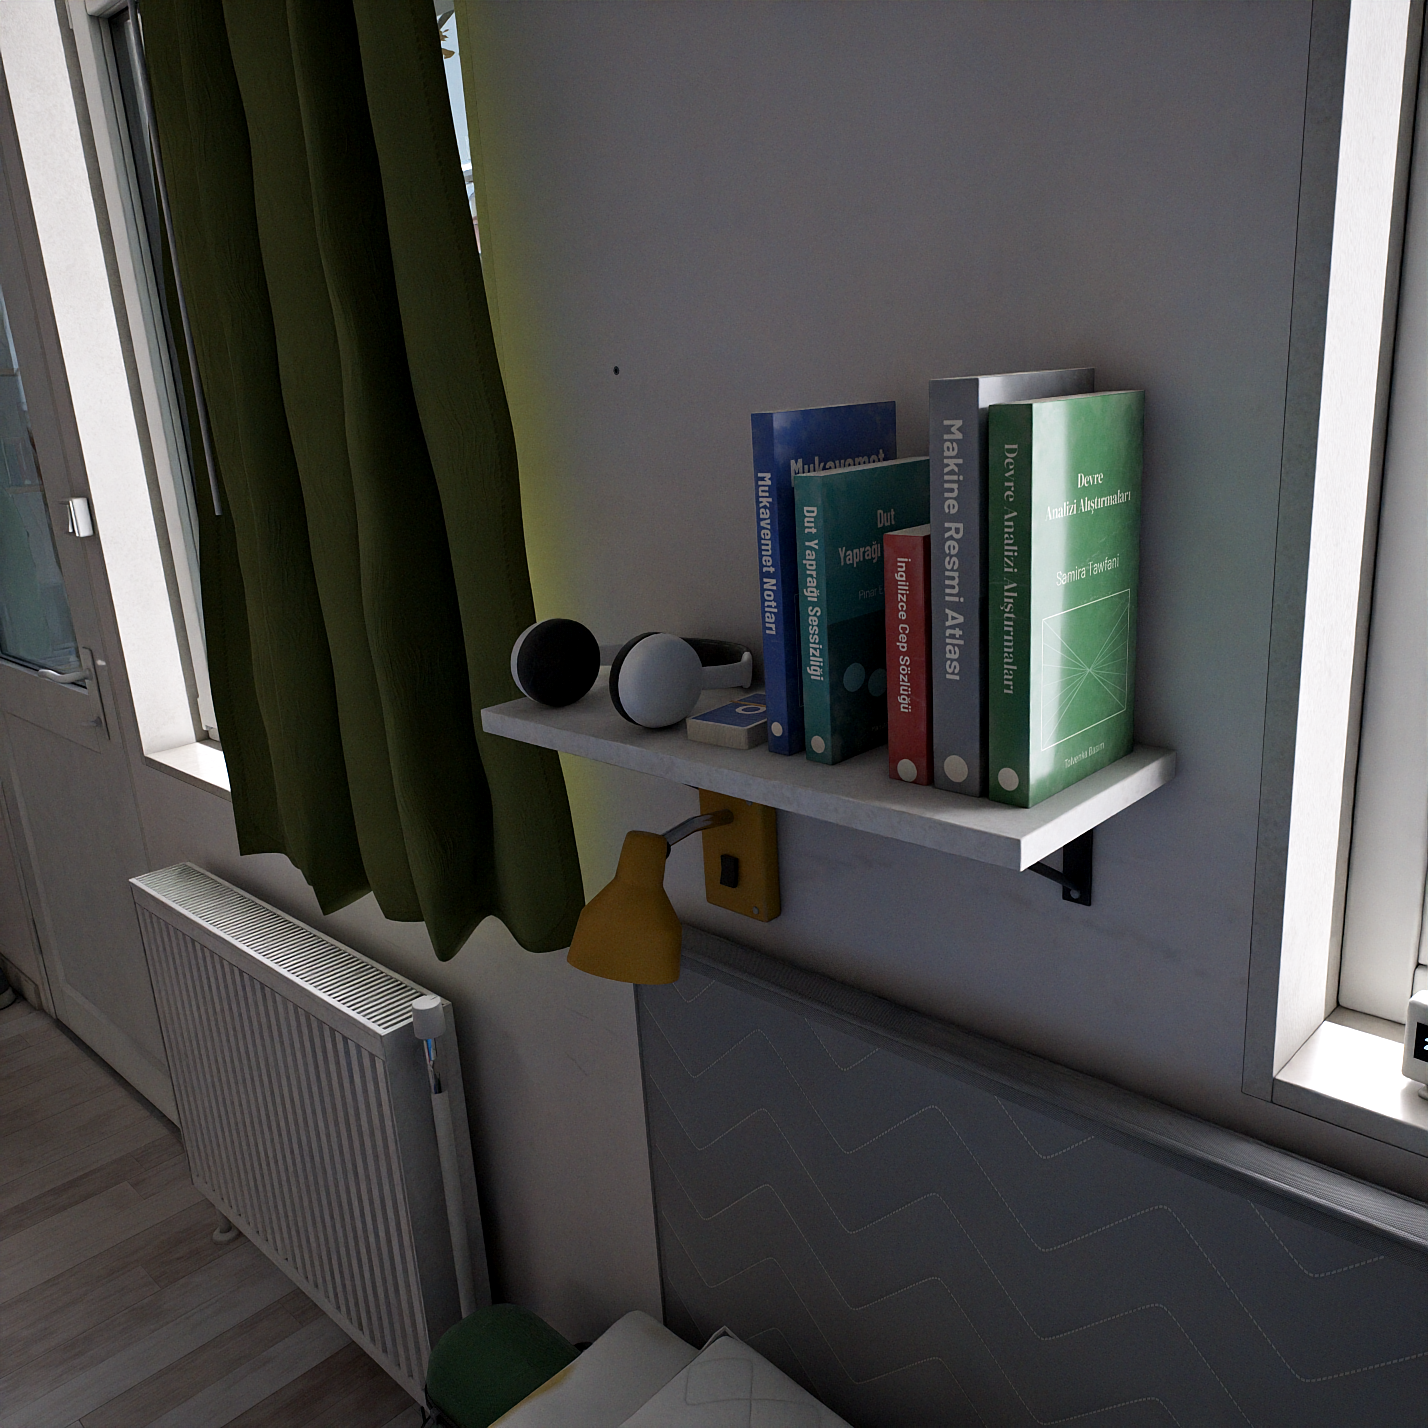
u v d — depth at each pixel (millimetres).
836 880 1065
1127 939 876
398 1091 1517
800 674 847
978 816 717
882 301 891
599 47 1026
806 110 898
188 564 2125
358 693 1267
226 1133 1997
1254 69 685
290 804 1443
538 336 1170
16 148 1954
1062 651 724
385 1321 1705
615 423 1124
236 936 1796
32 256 2017
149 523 2166
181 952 1939
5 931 3313
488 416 1120
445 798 1266
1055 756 737
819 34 875
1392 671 821
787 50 897
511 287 1181
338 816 1381
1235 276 718
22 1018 3179
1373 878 862
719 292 998
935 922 998
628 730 941
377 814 1310
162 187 1325
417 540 1208
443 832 1243
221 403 1329
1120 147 746
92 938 2791
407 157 1043
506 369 1217
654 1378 1196
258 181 1155
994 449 681
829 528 785
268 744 1562
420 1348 1639
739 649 1040
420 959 1652
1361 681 834
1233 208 710
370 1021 1522
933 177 839
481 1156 1665
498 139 1143
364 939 1760
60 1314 2121
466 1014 1598
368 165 1126
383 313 1149
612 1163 1434
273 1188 1910
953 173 828
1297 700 751
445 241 1071
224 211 1197
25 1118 2722
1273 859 786
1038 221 794
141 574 2170
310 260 1162
